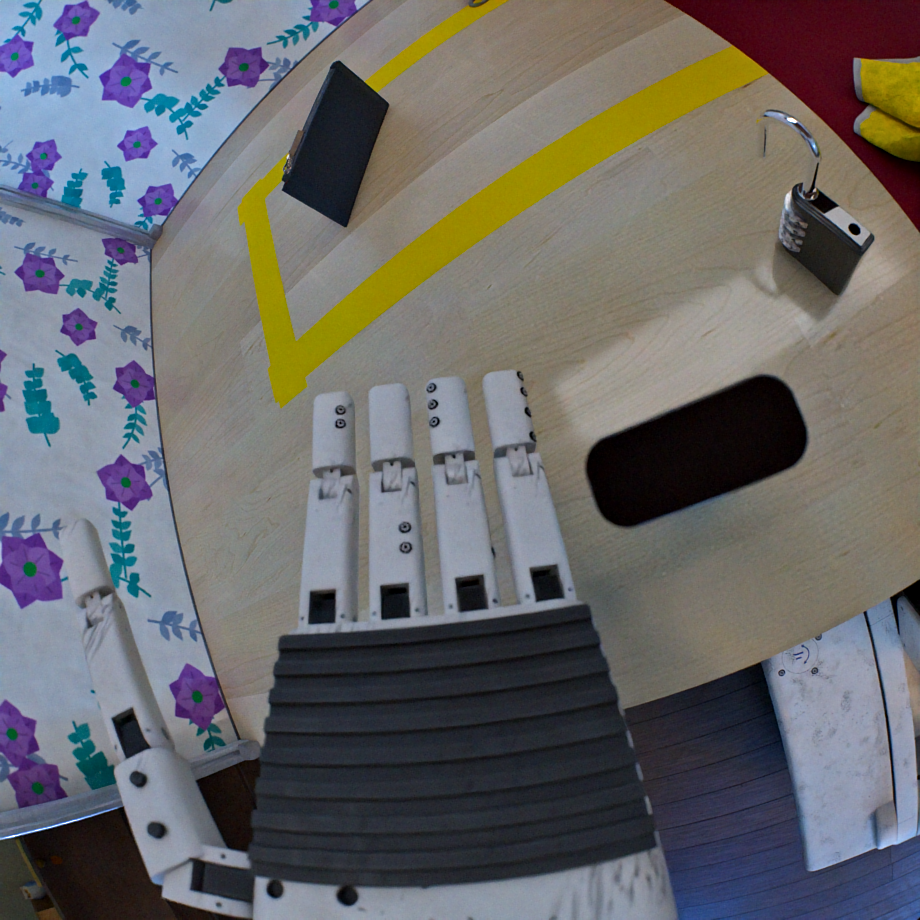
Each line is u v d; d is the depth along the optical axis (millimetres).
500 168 293
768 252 204
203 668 430
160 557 451
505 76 294
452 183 313
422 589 121
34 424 371
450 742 78
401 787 69
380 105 344
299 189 312
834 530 183
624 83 245
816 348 191
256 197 452
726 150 213
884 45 134
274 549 387
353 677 91
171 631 421
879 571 167
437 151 323
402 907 53
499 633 97
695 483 71
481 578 123
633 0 236
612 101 250
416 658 93
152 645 394
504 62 296
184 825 66
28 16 189
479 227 299
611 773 68
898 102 131
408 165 337
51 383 404
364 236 355
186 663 416
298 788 69
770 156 198
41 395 388
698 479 71
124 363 508
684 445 72
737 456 67
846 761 387
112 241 547
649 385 239
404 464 152
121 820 739
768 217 202
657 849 58
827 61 165
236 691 419
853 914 458
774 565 199
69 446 403
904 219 155
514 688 85
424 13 349
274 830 63
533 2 283
